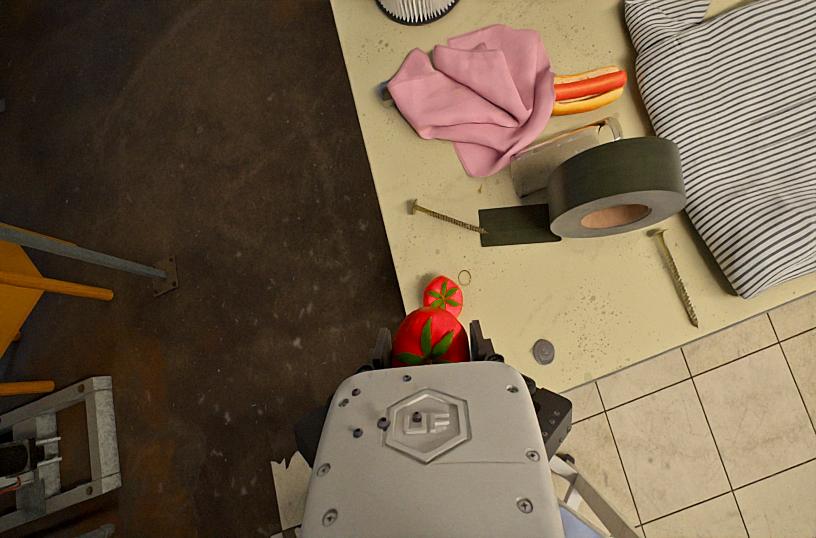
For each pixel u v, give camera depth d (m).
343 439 0.150
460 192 0.558
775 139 0.486
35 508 1.454
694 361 1.281
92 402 1.497
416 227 0.559
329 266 1.531
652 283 0.499
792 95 0.493
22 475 1.442
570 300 0.511
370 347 1.454
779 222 0.421
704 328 0.481
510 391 0.171
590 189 0.394
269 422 1.470
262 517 1.413
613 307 0.501
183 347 1.568
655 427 1.267
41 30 1.985
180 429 1.513
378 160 0.585
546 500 0.119
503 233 0.537
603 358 0.493
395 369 0.189
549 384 0.498
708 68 0.499
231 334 1.546
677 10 0.548
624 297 0.501
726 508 1.199
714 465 1.223
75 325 1.662
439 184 0.564
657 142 0.379
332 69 1.677
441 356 0.242
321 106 1.655
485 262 0.536
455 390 0.169
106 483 1.451
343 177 1.585
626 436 1.276
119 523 1.487
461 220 0.551
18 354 1.683
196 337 1.566
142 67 1.839
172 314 1.600
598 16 0.570
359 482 0.130
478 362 0.187
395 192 0.572
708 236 0.466
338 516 0.120
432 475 0.128
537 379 0.501
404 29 0.615
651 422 1.271
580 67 0.561
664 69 0.494
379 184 0.578
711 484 1.216
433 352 0.242
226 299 1.574
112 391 1.584
